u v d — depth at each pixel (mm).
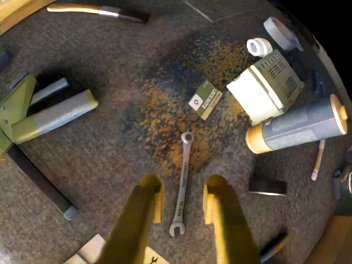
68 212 286
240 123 336
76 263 290
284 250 343
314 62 392
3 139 272
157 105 321
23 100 274
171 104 324
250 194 335
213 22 336
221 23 344
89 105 284
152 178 232
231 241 124
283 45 350
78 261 290
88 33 313
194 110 322
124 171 314
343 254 221
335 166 375
